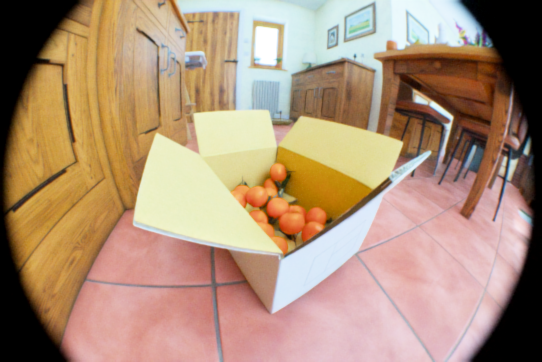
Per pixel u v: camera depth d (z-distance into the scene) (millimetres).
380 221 446
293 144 474
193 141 1258
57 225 150
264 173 539
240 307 231
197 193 158
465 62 286
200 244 350
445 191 675
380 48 1190
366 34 1262
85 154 243
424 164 1197
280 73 2541
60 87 132
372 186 289
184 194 136
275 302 199
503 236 273
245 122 468
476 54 200
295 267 175
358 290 255
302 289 234
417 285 237
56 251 135
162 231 80
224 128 435
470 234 340
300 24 2122
